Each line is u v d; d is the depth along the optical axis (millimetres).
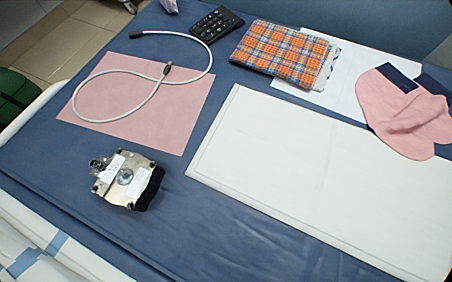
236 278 277
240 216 312
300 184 327
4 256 261
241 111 393
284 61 436
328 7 498
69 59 1380
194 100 413
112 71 451
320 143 358
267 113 389
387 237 290
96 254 295
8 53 1335
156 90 427
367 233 293
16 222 316
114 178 299
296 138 364
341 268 278
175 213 317
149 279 280
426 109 363
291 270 279
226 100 405
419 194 314
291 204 314
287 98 408
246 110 393
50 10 1466
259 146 359
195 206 321
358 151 349
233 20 495
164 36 504
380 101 395
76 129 391
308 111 390
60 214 322
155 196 330
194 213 316
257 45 459
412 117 346
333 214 306
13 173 356
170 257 291
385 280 271
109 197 290
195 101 411
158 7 559
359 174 331
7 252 266
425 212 303
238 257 288
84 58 1378
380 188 320
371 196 315
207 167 345
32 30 1409
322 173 334
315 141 360
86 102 419
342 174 332
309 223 302
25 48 1412
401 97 395
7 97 1076
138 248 297
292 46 456
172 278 280
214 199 325
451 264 269
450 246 281
